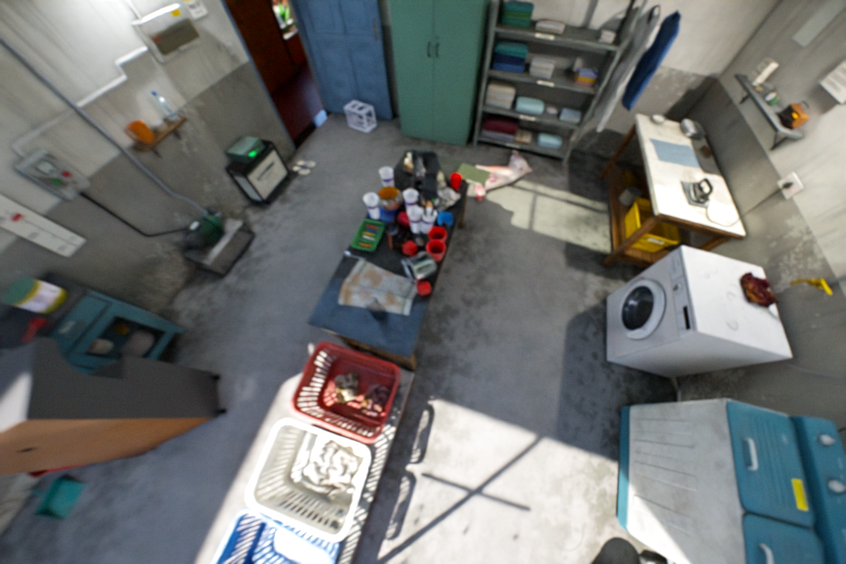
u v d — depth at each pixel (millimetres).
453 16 2111
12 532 1385
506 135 3026
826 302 1105
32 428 839
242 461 1653
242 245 2480
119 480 1566
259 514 1081
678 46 2064
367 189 2894
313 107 3811
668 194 1773
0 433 770
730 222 1648
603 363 1965
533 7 2022
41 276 1388
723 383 1517
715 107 2112
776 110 1495
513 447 1705
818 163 1256
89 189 1510
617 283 2307
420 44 2383
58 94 1244
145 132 1633
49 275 1398
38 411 835
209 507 1517
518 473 1629
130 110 1594
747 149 1725
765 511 846
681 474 1144
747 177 1686
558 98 2794
